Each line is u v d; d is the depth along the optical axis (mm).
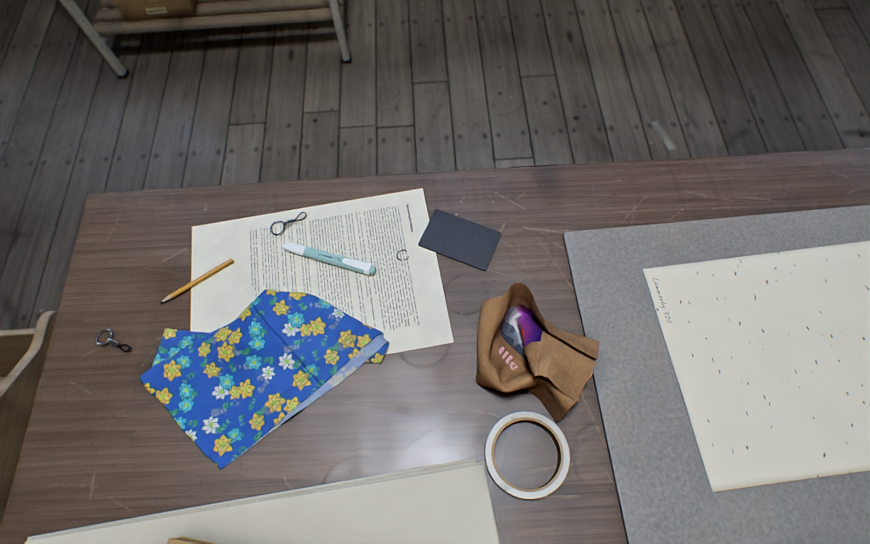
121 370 656
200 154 1908
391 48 2098
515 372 623
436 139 1905
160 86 2052
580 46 2076
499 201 743
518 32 2116
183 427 623
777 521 560
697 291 671
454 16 2166
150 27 1914
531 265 700
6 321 1657
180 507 588
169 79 2065
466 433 613
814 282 672
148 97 2030
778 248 694
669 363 634
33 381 821
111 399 641
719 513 565
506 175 760
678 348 641
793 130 1879
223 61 2097
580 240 707
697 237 704
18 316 1663
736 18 2119
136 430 625
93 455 614
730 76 1991
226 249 723
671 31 2098
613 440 599
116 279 709
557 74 2018
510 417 601
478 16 2162
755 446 591
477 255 705
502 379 606
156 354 658
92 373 656
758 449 590
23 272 1728
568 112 1939
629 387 624
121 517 586
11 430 774
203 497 592
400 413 625
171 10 1904
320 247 720
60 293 1692
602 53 2057
